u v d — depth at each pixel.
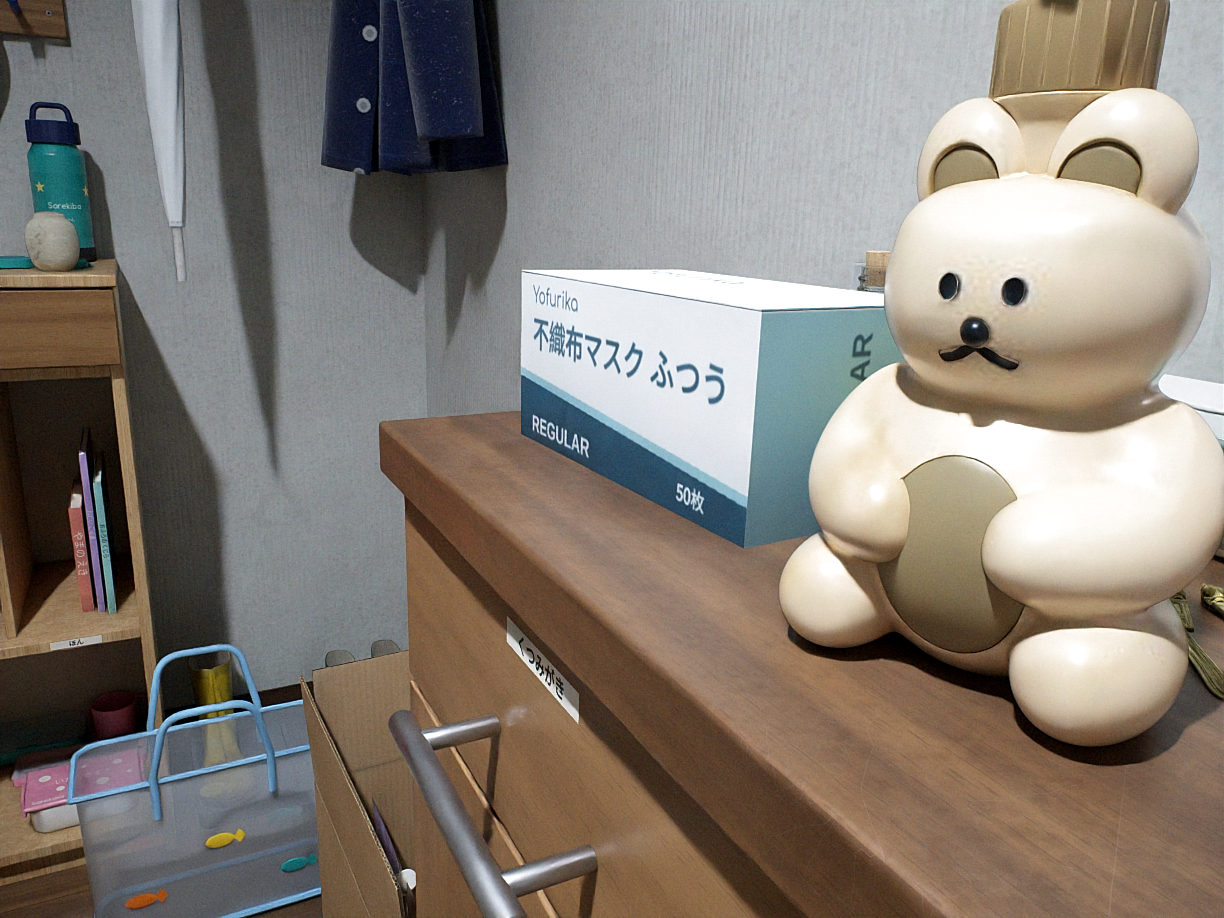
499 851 0.420
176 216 1.180
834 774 0.196
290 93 1.508
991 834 0.178
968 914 0.158
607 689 0.271
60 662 1.553
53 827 1.330
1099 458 0.207
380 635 1.826
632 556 0.317
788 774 0.196
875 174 0.657
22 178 1.370
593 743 0.313
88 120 1.390
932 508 0.219
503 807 0.408
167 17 1.132
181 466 1.574
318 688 1.084
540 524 0.346
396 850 1.182
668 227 0.914
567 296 0.423
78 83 1.372
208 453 1.589
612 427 0.400
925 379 0.231
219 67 1.452
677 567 0.308
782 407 0.321
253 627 1.703
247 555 1.665
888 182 0.647
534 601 0.317
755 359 0.311
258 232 1.538
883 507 0.224
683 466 0.356
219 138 1.477
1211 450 0.202
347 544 1.747
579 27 1.043
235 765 1.190
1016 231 0.199
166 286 1.495
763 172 0.771
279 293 1.578
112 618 1.313
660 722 0.243
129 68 1.397
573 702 0.324
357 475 1.722
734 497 0.330
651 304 0.363
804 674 0.239
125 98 1.405
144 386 1.517
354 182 1.589
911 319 0.219
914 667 0.244
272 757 1.206
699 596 0.285
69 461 1.483
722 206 0.828
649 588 0.290
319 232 1.583
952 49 0.587
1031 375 0.205
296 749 1.225
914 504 0.223
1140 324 0.194
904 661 0.248
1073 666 0.197
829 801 0.187
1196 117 0.459
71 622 1.297
